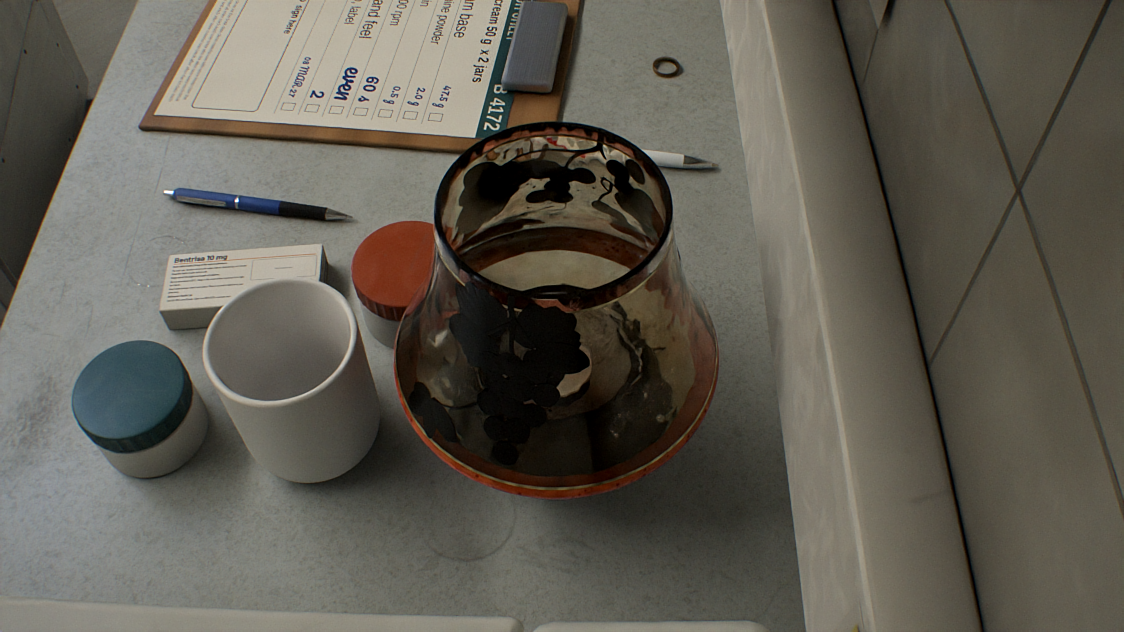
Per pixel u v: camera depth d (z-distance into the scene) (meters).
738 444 0.579
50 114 1.800
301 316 0.547
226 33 0.798
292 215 0.682
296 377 0.589
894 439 0.349
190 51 0.786
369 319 0.607
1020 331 0.290
